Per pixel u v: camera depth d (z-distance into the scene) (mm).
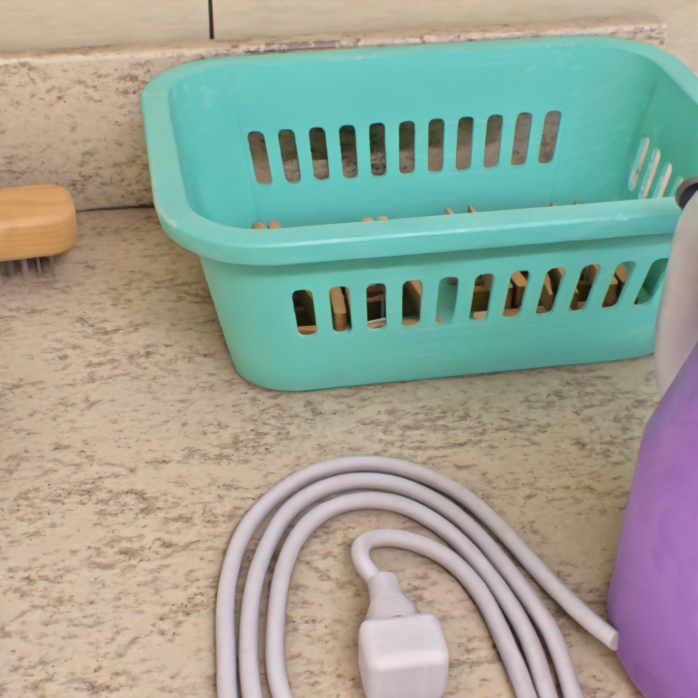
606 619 434
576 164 632
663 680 389
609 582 447
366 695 401
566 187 637
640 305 531
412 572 451
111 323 575
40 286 599
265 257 465
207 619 433
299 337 510
